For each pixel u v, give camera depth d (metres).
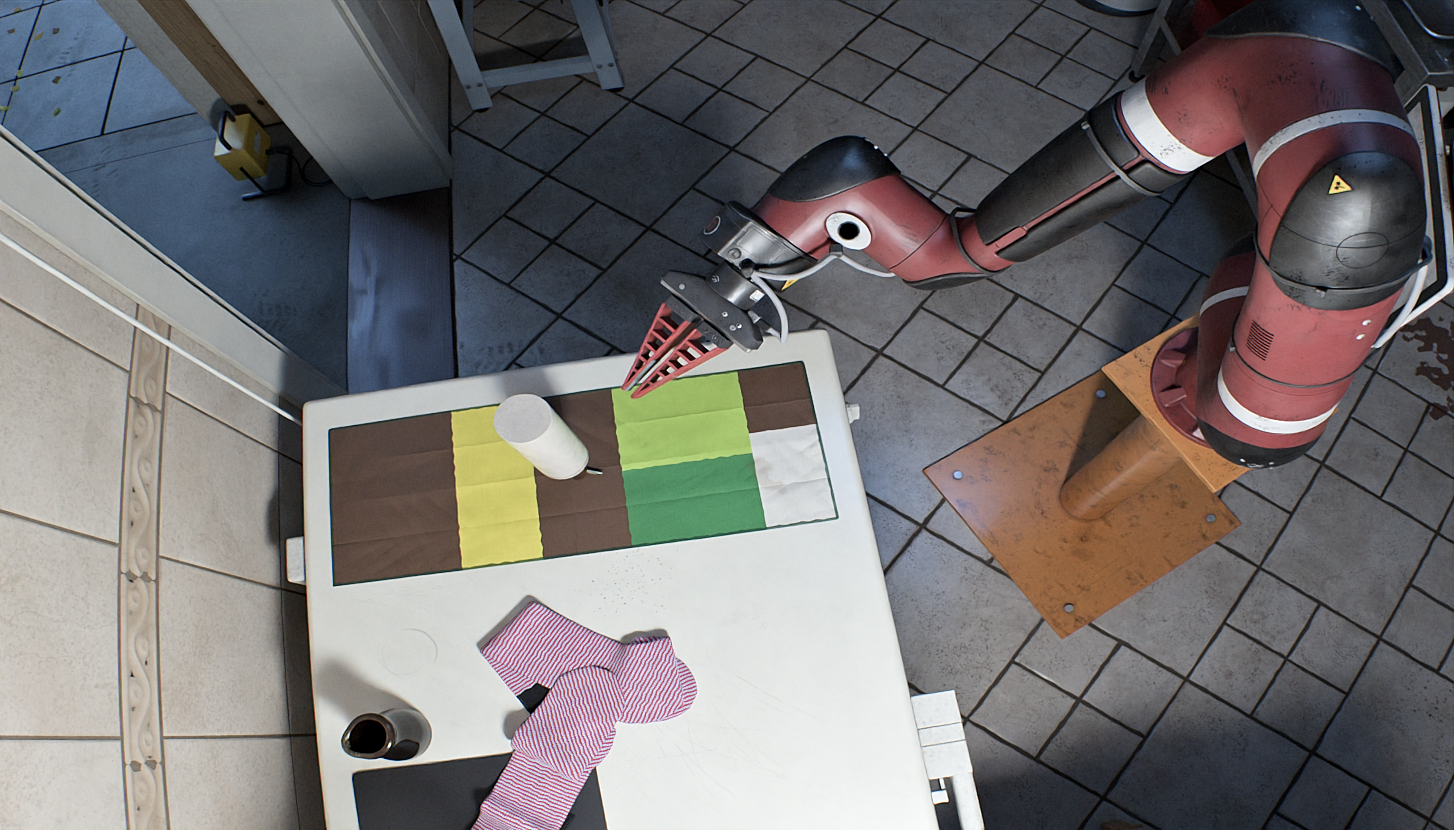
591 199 2.189
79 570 0.747
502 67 2.337
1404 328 2.066
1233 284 0.906
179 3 1.806
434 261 2.128
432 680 0.972
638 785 0.935
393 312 2.083
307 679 1.127
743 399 1.078
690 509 1.034
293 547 1.032
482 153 2.239
